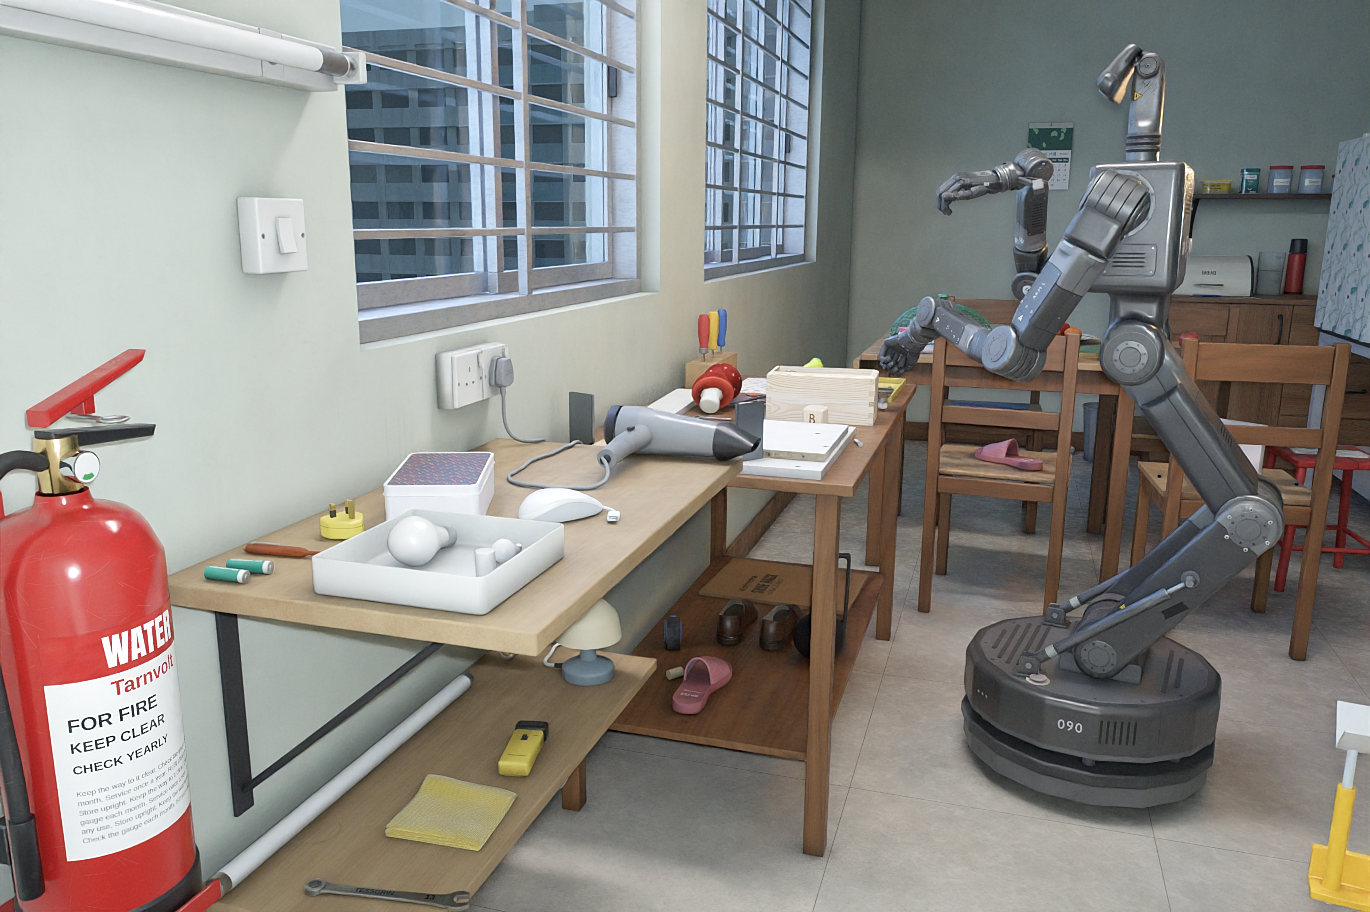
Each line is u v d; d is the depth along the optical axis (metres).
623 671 1.804
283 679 1.341
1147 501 3.265
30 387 0.962
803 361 4.602
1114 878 1.932
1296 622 2.886
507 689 1.732
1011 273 5.469
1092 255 1.906
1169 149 5.133
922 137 5.464
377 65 1.540
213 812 1.235
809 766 1.956
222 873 1.201
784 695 2.214
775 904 1.851
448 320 1.767
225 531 1.220
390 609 1.044
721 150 3.535
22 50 0.930
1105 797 2.101
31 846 0.862
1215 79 5.014
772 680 2.285
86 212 1.007
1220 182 4.971
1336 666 2.865
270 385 1.276
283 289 1.287
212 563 1.178
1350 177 4.275
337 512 1.385
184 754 0.964
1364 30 4.797
